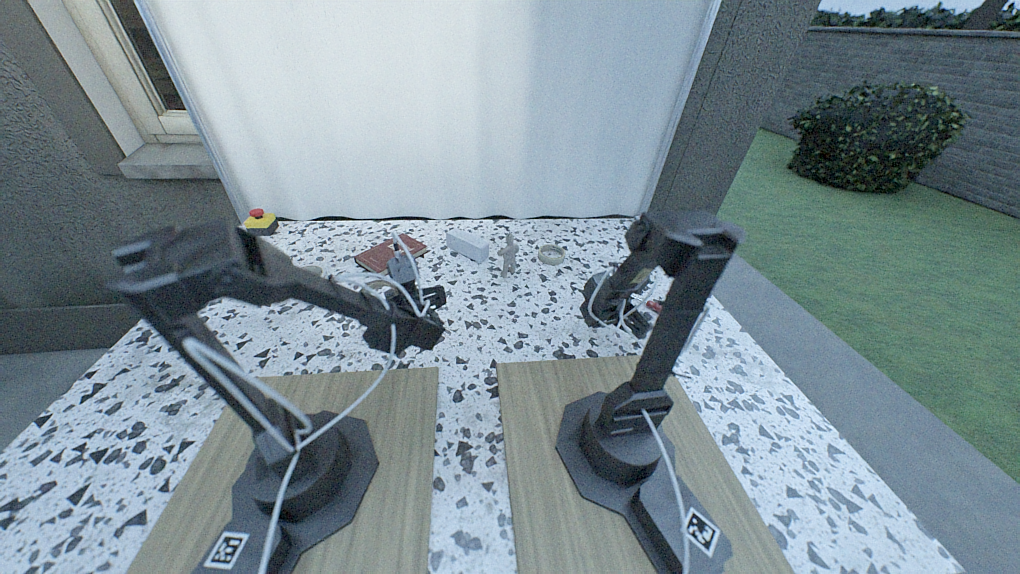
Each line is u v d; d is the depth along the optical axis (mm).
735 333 865
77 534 478
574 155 1195
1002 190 3489
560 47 994
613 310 622
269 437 413
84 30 1002
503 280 994
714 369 769
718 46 1175
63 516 493
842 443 642
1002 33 3431
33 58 943
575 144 1171
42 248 1282
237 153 1071
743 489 558
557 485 549
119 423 605
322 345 768
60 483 526
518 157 1164
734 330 873
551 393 685
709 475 573
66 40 970
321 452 496
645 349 452
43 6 918
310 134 1071
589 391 693
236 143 1056
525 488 543
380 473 550
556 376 718
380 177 1169
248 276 284
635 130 1178
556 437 612
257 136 1041
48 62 953
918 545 517
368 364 733
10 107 1012
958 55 3753
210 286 274
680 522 471
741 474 588
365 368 724
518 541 487
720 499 544
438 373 718
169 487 529
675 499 494
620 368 743
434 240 1152
